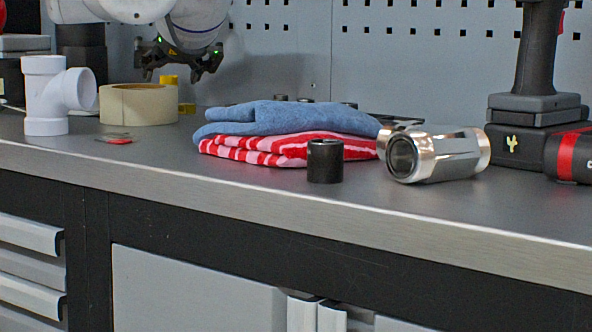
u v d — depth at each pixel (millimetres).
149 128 1185
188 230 891
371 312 784
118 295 979
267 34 1348
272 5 1333
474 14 1124
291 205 794
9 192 1088
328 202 767
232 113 950
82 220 1002
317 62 1292
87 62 1459
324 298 801
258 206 820
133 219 944
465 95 1149
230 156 949
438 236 701
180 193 885
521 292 666
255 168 902
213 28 1203
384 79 1224
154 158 955
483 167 862
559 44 1059
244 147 932
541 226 675
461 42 1142
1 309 1148
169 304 926
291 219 796
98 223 984
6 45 1460
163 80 1439
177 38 1157
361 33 1238
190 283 901
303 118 918
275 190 805
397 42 1203
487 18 1114
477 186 823
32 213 1063
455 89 1157
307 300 794
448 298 708
